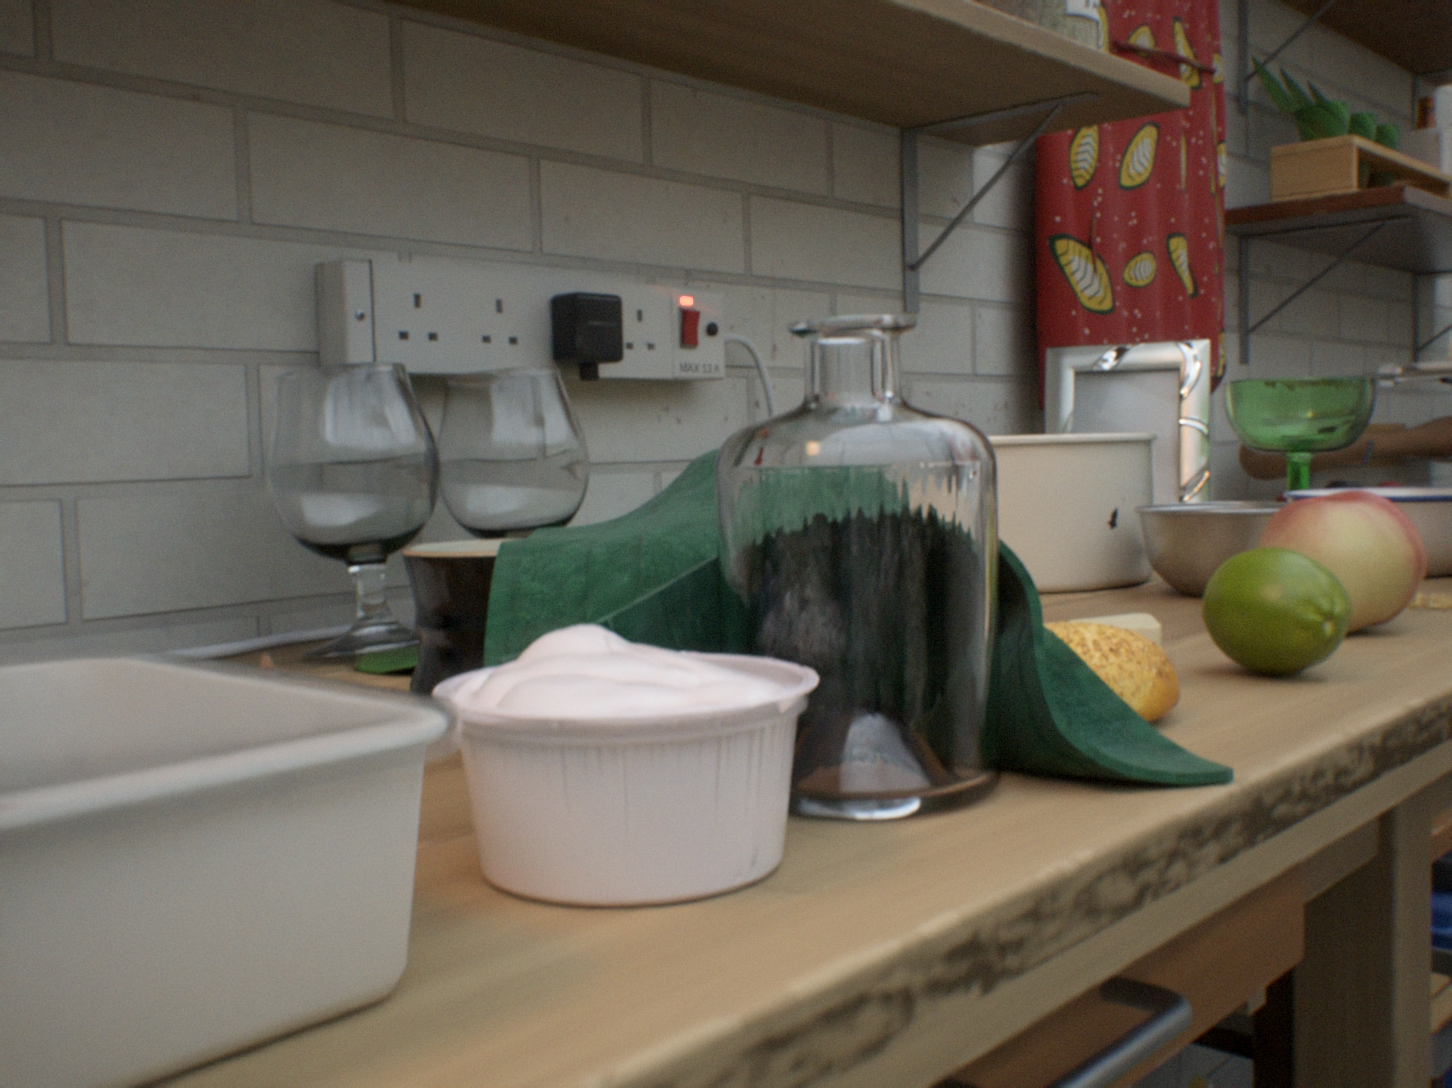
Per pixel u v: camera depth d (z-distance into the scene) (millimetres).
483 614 567
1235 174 1883
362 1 903
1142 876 401
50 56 763
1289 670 628
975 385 1436
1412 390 2433
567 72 1030
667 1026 272
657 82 1097
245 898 257
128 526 801
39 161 760
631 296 1038
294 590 879
